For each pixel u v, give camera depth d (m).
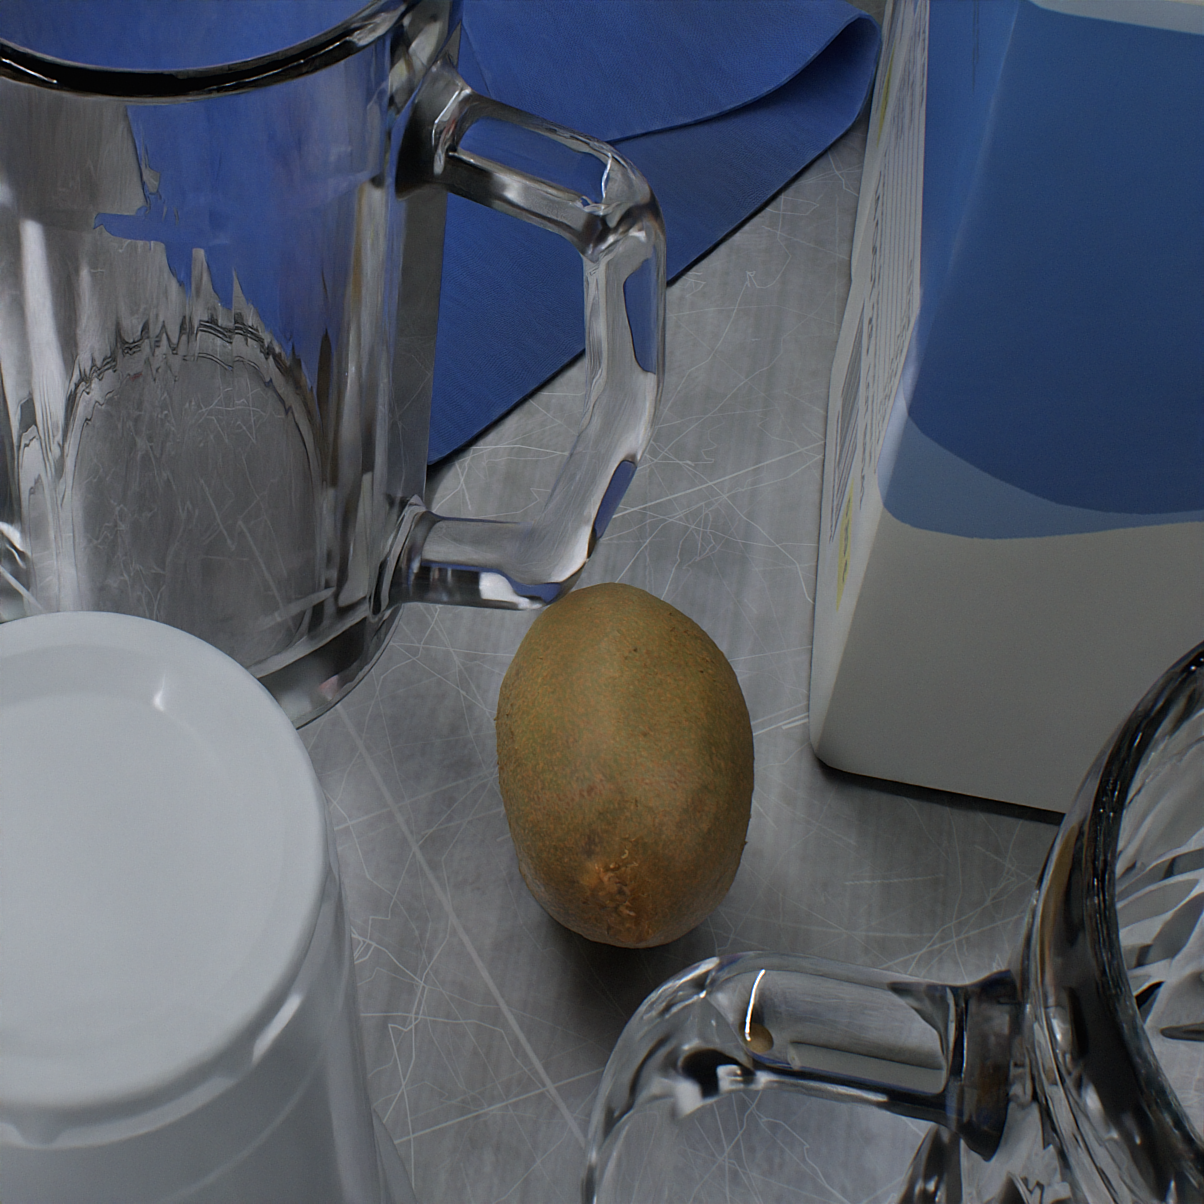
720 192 0.523
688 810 0.383
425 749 0.438
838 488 0.444
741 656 0.452
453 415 0.484
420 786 0.434
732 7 0.556
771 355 0.497
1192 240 0.336
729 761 0.392
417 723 0.442
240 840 0.426
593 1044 0.404
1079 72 0.321
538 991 0.410
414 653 0.451
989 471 0.375
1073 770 0.422
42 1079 0.399
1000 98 0.328
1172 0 0.311
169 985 0.409
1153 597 0.388
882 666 0.413
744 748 0.399
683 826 0.383
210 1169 0.390
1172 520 0.375
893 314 0.395
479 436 0.483
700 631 0.407
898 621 0.404
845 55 0.547
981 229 0.343
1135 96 0.321
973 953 0.416
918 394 0.369
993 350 0.358
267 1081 0.399
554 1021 0.407
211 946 0.414
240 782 0.433
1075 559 0.385
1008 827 0.431
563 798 0.384
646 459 0.480
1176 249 0.338
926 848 0.428
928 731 0.422
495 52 0.544
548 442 0.482
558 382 0.492
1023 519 0.381
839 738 0.429
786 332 0.501
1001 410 0.366
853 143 0.535
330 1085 0.399
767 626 0.456
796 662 0.452
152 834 0.427
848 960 0.415
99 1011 0.406
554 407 0.488
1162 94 0.320
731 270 0.511
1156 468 0.368
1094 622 0.395
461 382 0.489
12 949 0.413
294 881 0.422
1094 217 0.337
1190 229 0.335
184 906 0.418
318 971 0.411
